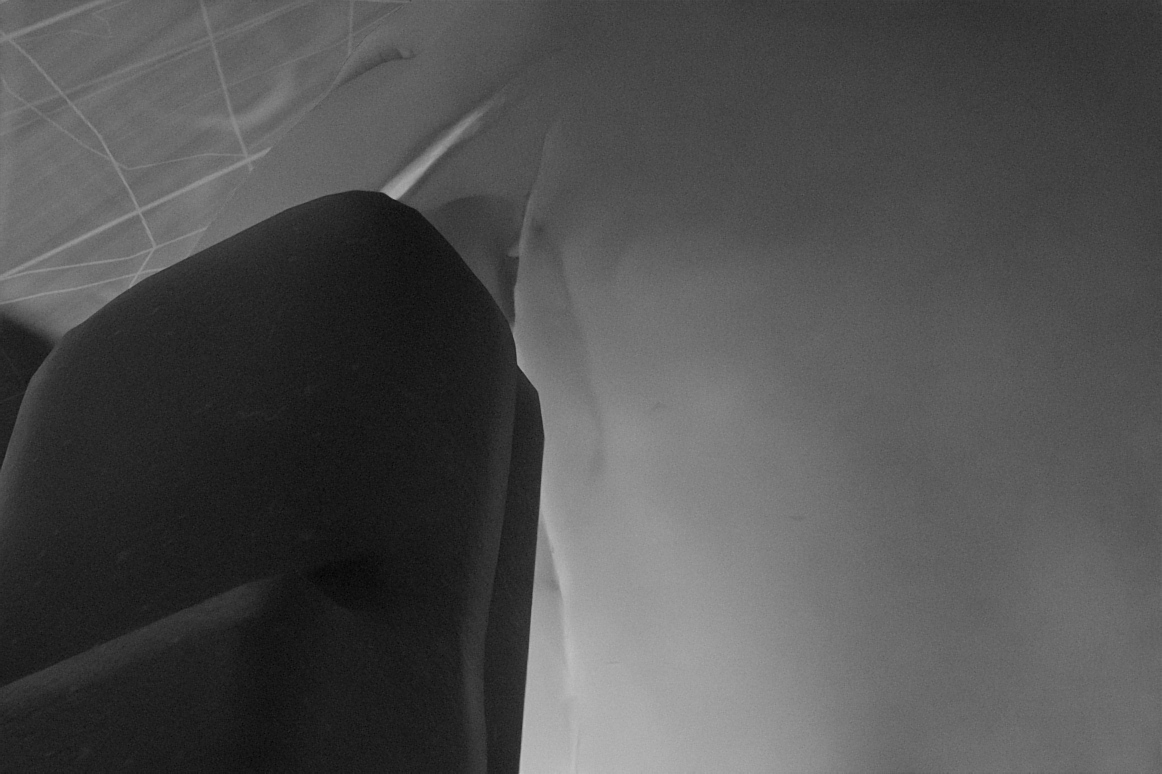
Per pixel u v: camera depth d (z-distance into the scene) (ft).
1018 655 0.342
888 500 0.347
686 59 0.387
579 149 0.389
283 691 0.270
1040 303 0.347
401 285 0.337
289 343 0.333
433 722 0.292
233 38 0.755
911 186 0.359
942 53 0.368
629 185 0.380
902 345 0.351
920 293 0.353
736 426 0.359
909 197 0.358
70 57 0.737
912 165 0.360
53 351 0.372
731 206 0.370
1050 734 0.342
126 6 0.727
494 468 0.333
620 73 0.393
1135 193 0.350
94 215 0.804
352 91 0.493
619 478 0.366
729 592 0.356
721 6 0.390
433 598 0.308
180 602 0.310
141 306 0.362
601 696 0.365
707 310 0.366
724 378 0.361
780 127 0.372
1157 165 0.351
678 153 0.378
